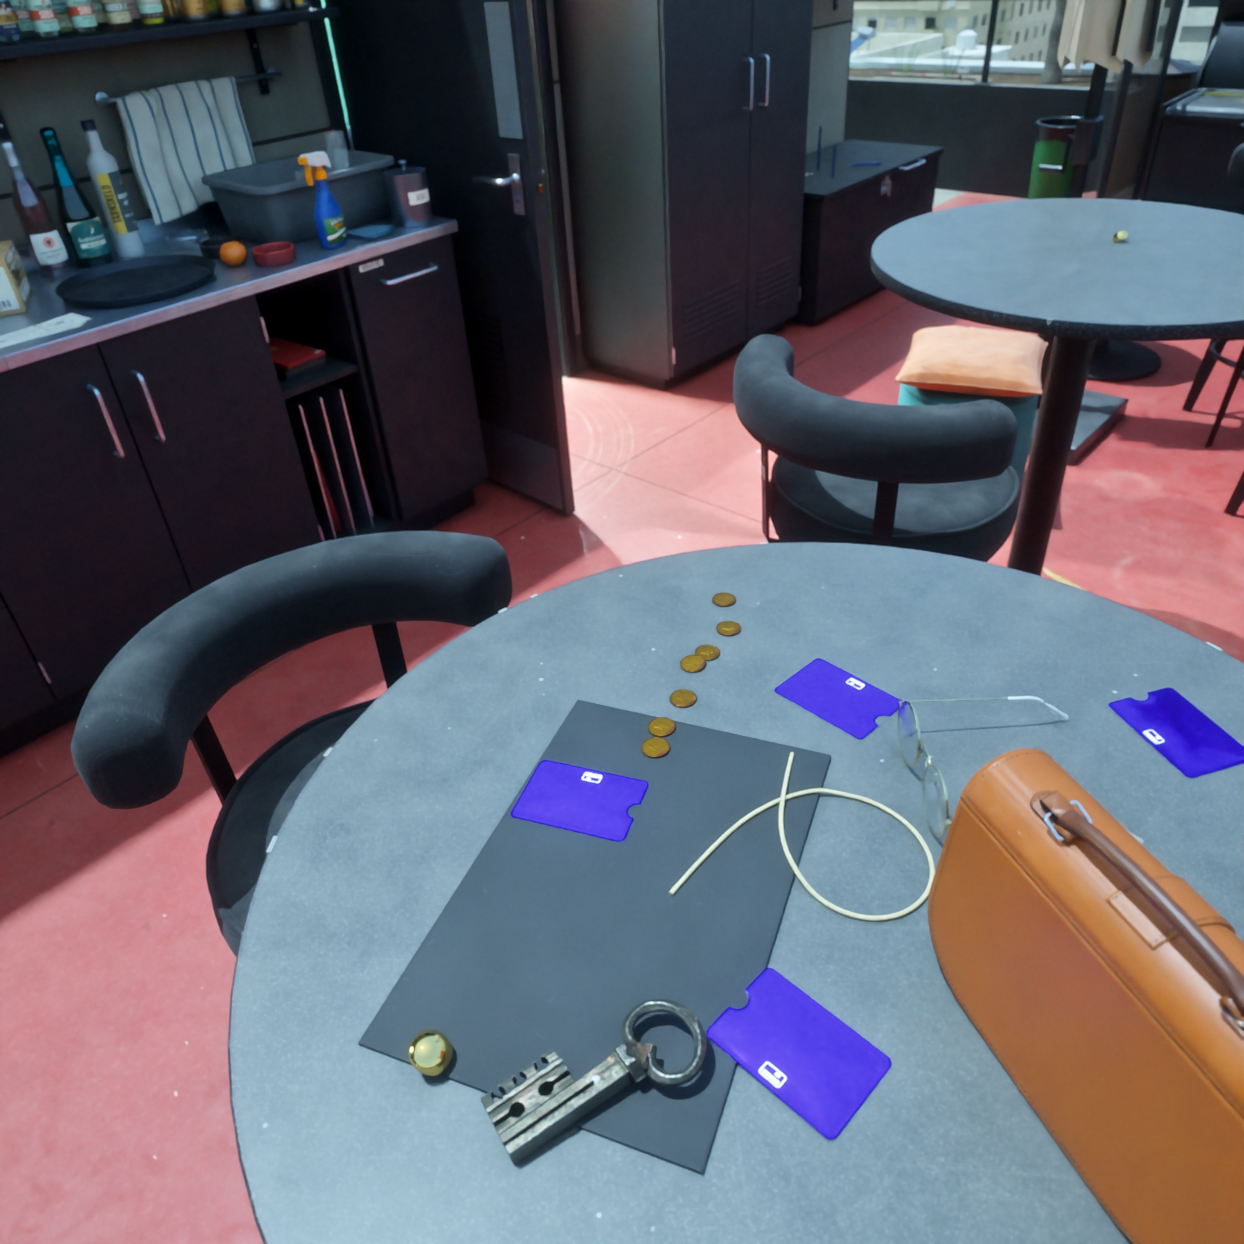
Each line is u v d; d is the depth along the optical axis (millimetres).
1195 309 1507
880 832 697
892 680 832
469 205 2767
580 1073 561
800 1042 568
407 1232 500
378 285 2582
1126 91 4329
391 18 2635
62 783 2271
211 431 2376
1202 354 3922
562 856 692
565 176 3718
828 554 1000
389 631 1205
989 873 534
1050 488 2028
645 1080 555
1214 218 1903
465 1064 569
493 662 885
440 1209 508
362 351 2730
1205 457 3223
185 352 2259
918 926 631
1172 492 3051
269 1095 564
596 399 3911
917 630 887
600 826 712
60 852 2093
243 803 1089
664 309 3714
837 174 4355
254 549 2584
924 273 1730
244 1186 1506
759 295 4097
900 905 645
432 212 2899
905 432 1318
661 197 3476
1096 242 1821
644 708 822
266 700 2474
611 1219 500
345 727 1174
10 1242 1460
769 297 4159
